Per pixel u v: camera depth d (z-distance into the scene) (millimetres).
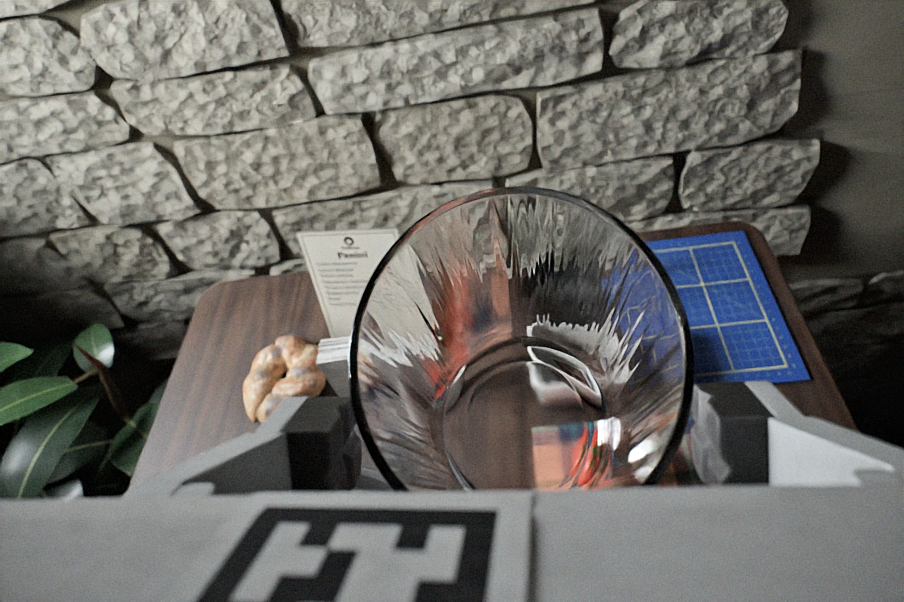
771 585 52
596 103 640
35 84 607
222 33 566
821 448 89
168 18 558
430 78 614
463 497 68
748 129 667
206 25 563
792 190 736
